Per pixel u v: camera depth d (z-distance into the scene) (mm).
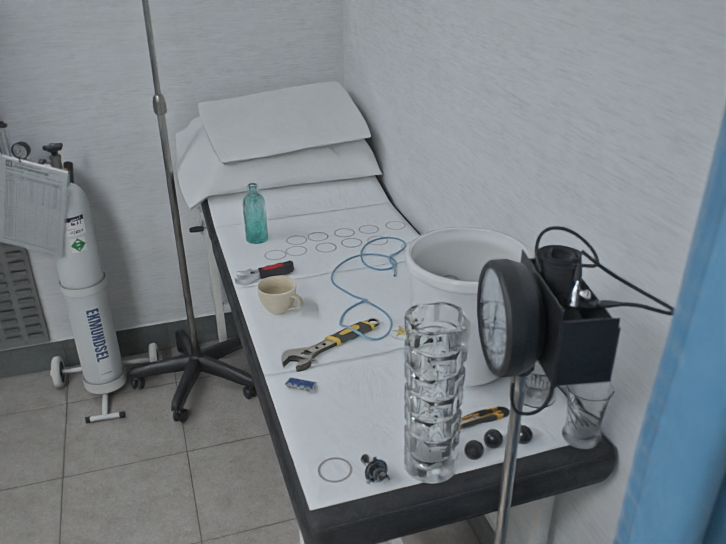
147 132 2481
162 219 2643
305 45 2513
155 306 2796
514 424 1056
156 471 2287
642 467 660
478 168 1672
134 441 2412
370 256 1929
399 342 1570
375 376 1463
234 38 2427
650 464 646
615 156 1175
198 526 2089
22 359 2715
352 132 2237
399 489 1190
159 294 2777
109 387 2554
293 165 2206
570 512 1507
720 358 536
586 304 946
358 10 2329
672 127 1036
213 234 2079
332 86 2440
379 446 1281
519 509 1750
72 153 2434
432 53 1818
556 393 1407
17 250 2506
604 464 1266
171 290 2786
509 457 1088
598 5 1152
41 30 2231
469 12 1588
